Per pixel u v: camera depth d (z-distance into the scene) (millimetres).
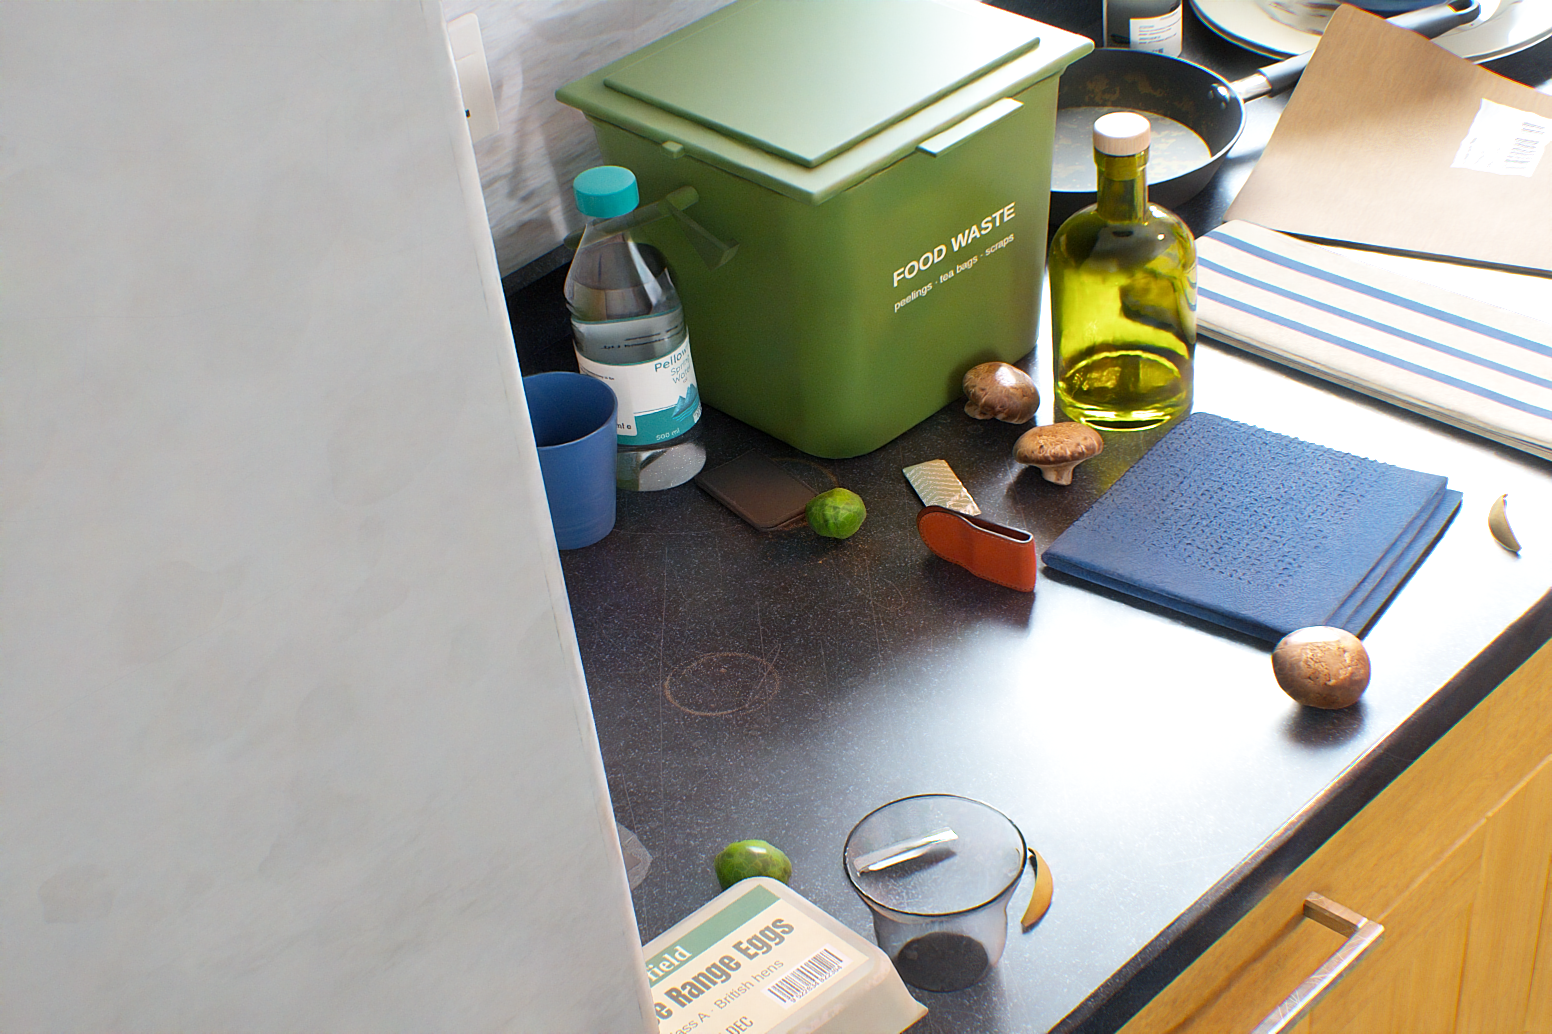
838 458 1531
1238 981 1357
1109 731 1331
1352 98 1757
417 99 609
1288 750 1309
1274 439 1497
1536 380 1521
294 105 583
